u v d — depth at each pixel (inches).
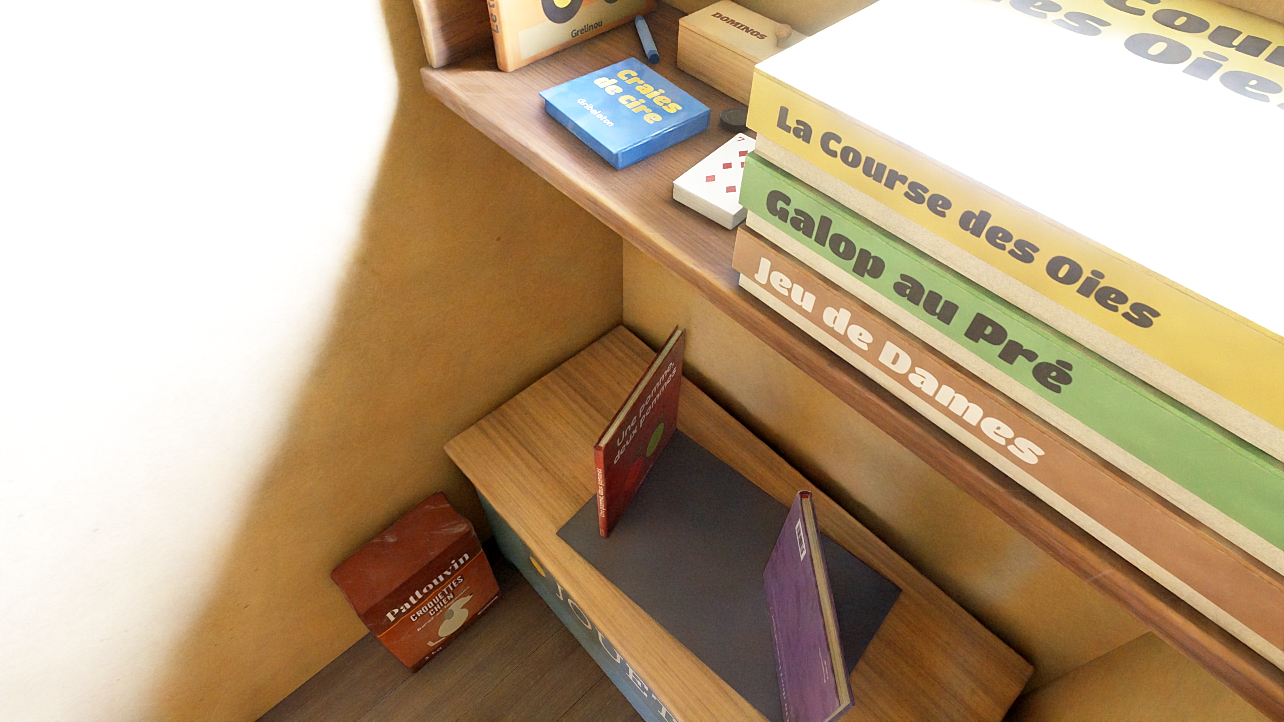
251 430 31.49
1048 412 13.53
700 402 42.66
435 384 38.80
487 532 54.22
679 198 20.89
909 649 33.61
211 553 34.37
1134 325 11.13
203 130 22.61
